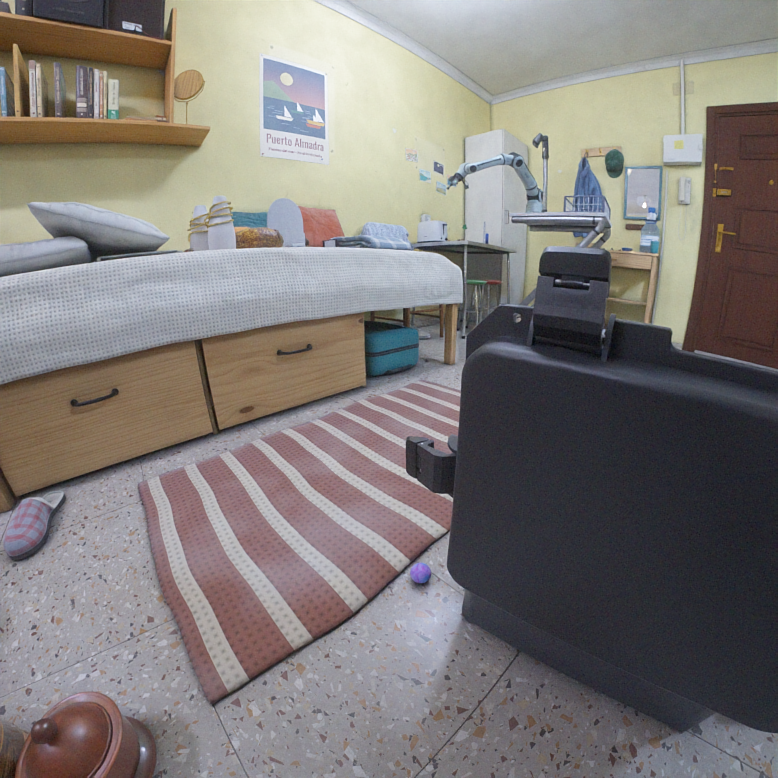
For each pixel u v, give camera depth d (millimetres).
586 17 1379
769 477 121
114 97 860
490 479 266
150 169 1218
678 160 1789
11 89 627
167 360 831
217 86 1264
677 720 226
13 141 742
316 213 1845
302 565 535
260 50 1316
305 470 825
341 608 452
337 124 1829
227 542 573
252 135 1505
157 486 715
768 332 1711
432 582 511
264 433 1029
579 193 2442
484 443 259
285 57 1425
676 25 1208
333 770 240
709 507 149
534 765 234
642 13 1207
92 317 633
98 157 1029
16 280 503
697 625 163
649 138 1932
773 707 123
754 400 127
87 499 642
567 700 300
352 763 249
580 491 212
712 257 1904
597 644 231
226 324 899
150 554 520
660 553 178
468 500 290
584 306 185
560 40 1676
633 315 2543
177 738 245
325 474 812
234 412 1026
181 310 794
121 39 776
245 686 325
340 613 443
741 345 1899
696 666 166
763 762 165
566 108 2315
